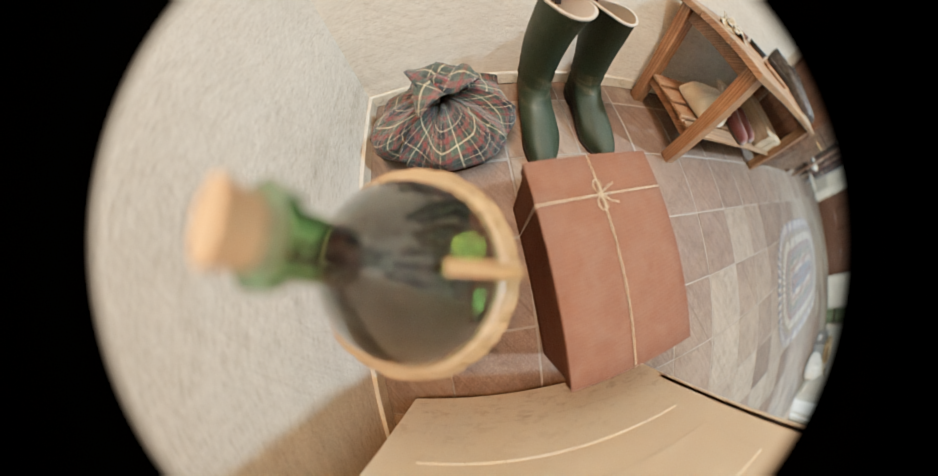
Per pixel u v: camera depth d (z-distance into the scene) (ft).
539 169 1.073
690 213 1.584
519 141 1.845
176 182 0.297
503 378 1.506
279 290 0.805
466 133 1.442
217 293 0.467
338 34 1.133
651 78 1.467
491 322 0.735
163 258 0.252
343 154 1.496
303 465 0.534
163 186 0.243
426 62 1.667
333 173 1.362
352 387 1.174
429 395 1.521
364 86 1.786
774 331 1.047
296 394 0.718
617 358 0.867
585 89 1.521
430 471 0.652
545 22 0.857
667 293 0.893
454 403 1.348
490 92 1.350
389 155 1.549
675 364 1.338
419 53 1.551
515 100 1.944
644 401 0.801
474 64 1.758
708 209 1.559
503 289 0.751
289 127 0.893
